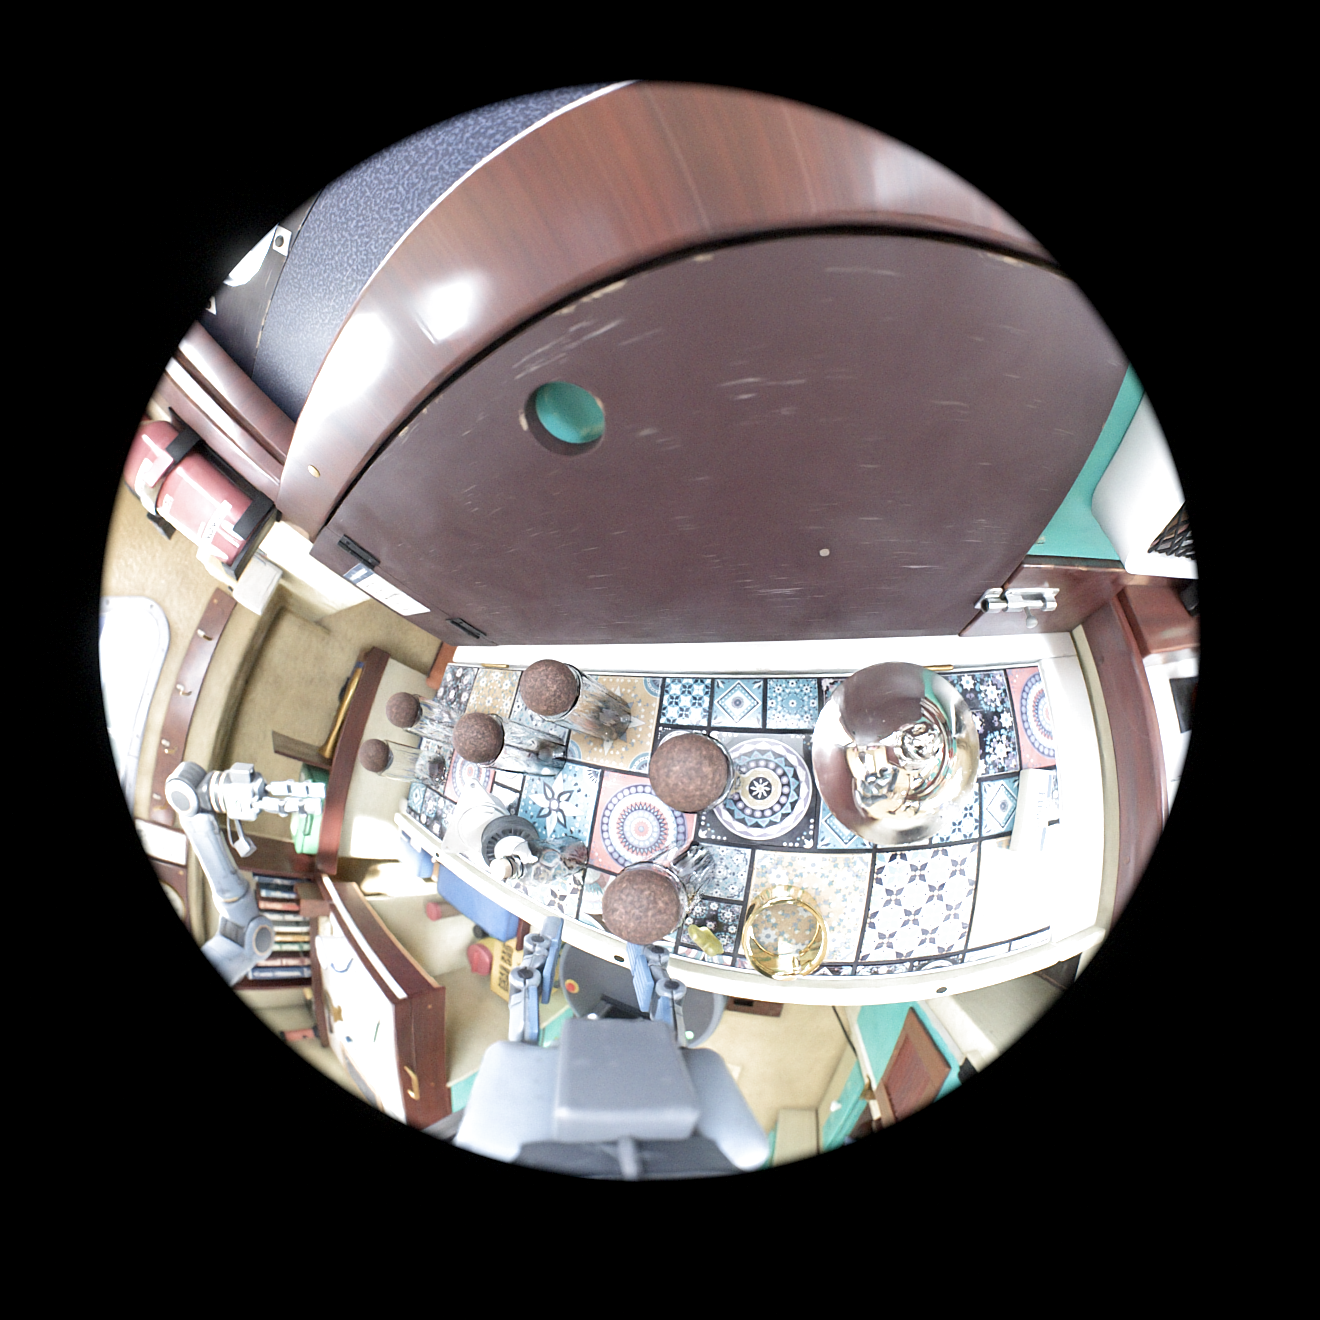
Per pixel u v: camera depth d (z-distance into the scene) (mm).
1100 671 96
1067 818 83
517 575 235
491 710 370
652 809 246
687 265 54
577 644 362
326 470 124
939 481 96
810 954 131
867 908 142
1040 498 73
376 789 721
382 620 942
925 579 155
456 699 408
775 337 70
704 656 299
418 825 329
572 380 96
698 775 138
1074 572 91
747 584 202
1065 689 127
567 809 271
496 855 220
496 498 160
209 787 120
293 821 448
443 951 572
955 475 90
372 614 909
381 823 703
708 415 104
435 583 268
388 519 181
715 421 106
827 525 142
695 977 147
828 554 160
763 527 154
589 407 129
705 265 53
